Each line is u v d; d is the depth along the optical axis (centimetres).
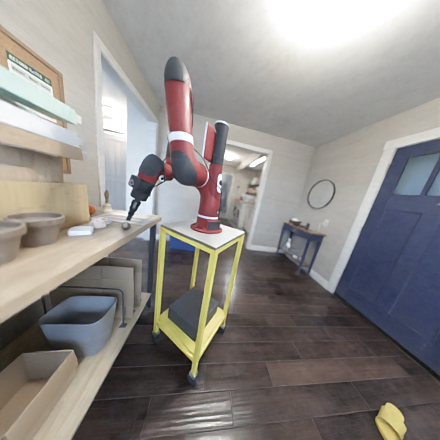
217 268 198.9
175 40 112.5
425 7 73.0
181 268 183.4
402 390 91.9
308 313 144.6
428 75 104.9
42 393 47.1
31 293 27.8
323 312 149.8
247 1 82.7
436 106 121.5
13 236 31.7
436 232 112.6
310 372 92.7
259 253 282.4
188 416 66.1
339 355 107.3
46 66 70.0
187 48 117.2
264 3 82.3
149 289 114.4
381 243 146.0
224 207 853.7
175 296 135.7
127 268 82.5
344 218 187.3
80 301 75.7
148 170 56.9
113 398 67.4
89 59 92.3
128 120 209.9
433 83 110.0
